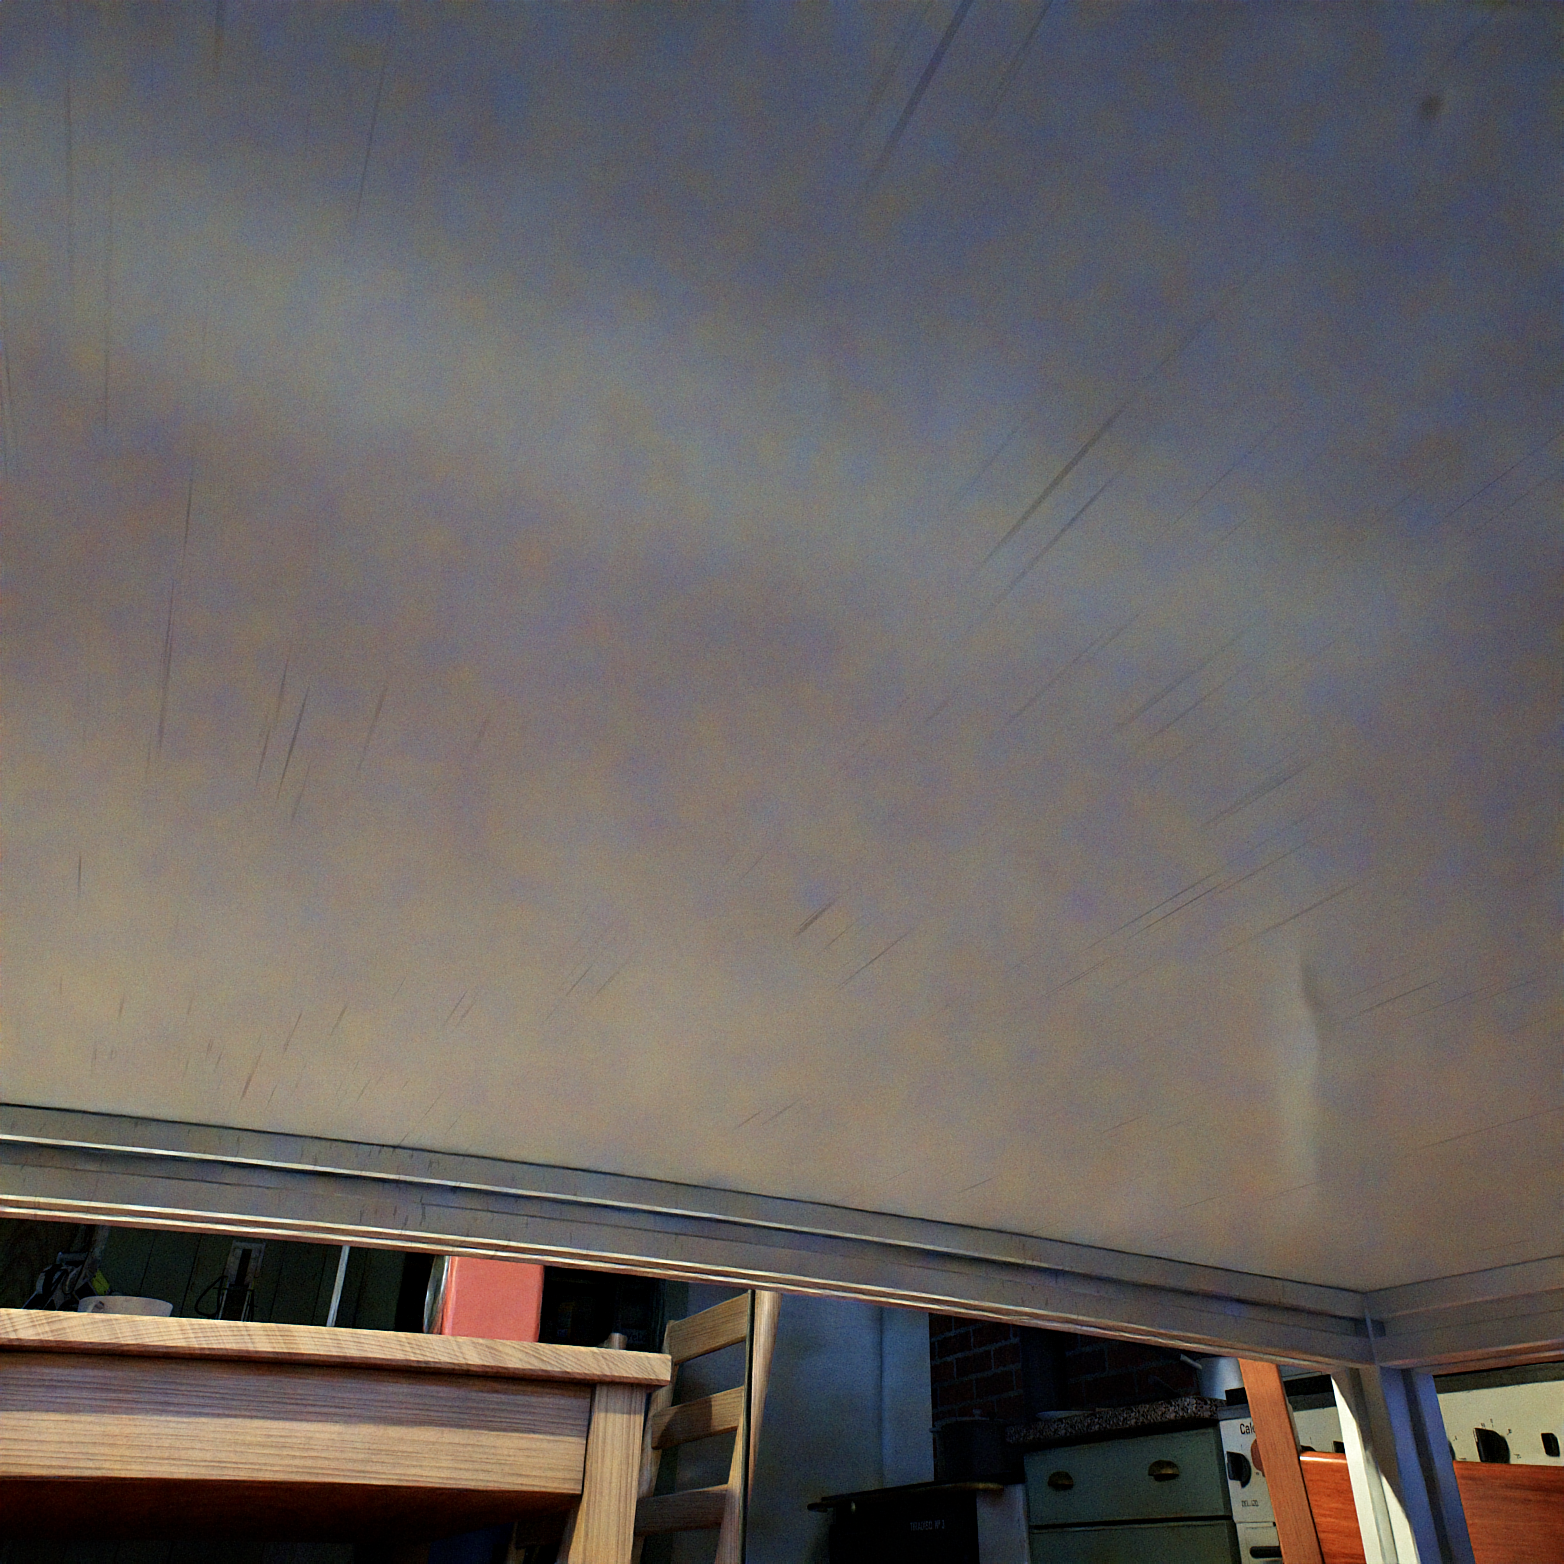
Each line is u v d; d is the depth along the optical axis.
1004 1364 4.463
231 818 0.442
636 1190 0.793
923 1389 4.967
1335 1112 0.644
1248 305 0.258
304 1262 4.675
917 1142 0.719
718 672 0.362
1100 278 0.253
